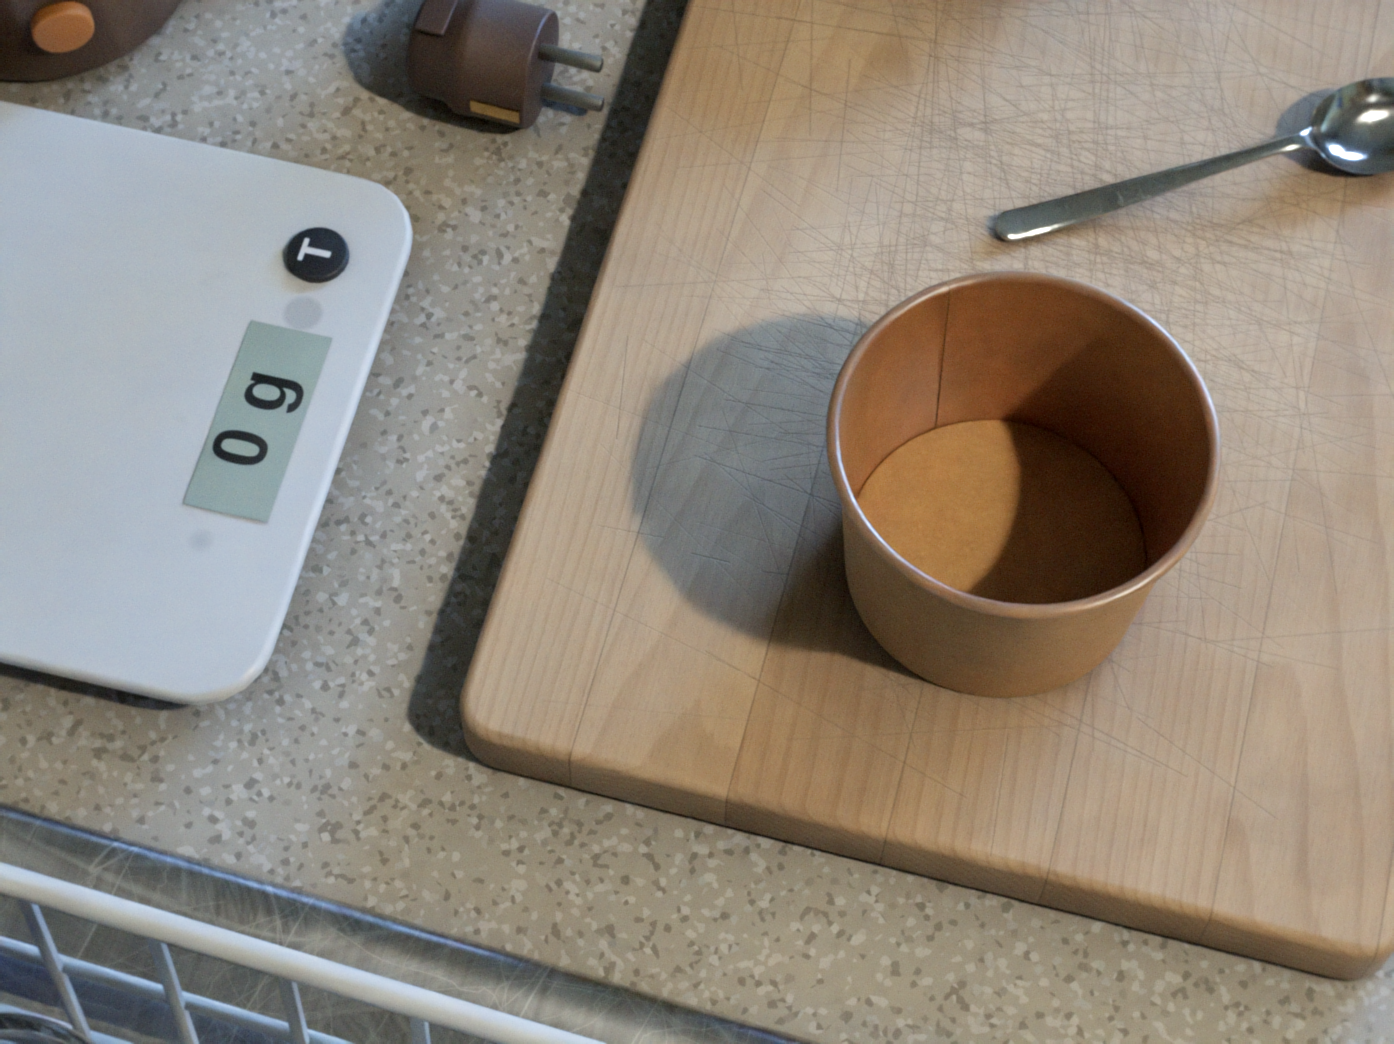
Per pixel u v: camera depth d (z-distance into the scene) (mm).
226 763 736
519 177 823
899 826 707
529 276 807
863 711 721
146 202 796
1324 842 706
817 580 739
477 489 775
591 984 706
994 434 752
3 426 761
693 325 775
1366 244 790
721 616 733
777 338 773
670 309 777
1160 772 715
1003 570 733
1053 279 701
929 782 712
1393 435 761
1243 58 819
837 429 681
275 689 746
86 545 745
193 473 755
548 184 822
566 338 798
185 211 794
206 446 759
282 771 735
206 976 706
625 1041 699
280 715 742
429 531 768
